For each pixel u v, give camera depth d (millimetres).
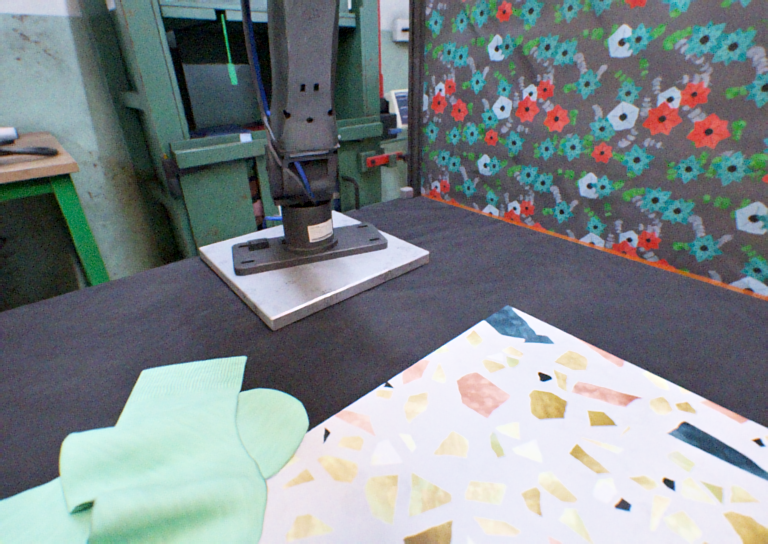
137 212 1394
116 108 1190
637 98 430
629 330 360
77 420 281
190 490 204
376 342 352
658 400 283
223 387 303
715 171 398
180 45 1247
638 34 413
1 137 1000
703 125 395
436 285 440
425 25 616
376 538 205
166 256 1428
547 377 306
